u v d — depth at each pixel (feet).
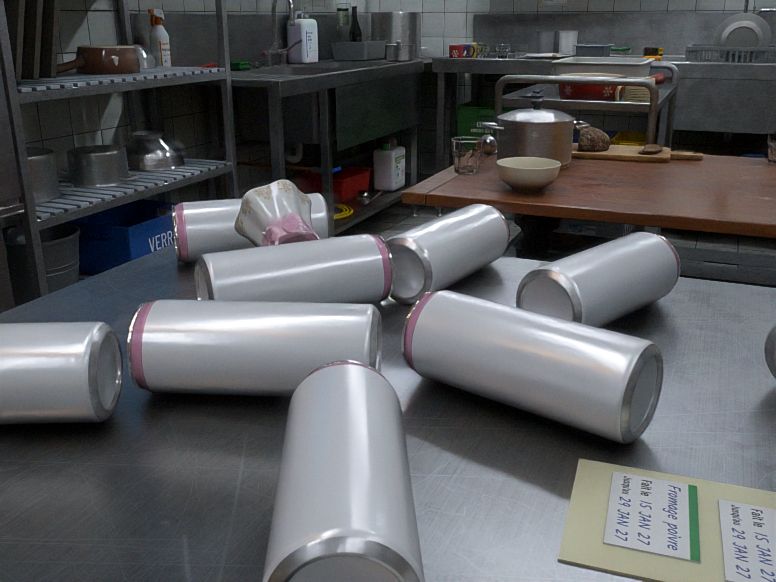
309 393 1.200
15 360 1.368
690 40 14.497
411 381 1.636
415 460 1.345
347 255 1.945
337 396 1.156
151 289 2.197
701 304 2.067
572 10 15.203
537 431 1.437
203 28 11.753
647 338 1.850
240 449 1.381
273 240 2.039
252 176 13.588
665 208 5.268
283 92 9.843
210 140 12.342
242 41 12.722
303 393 1.218
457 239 2.108
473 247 2.158
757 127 12.346
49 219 7.481
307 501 0.921
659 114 15.144
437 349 1.515
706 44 13.877
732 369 1.686
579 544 1.123
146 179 9.026
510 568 1.081
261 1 13.151
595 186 5.958
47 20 7.528
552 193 5.727
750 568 1.069
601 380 1.316
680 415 1.493
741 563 1.079
